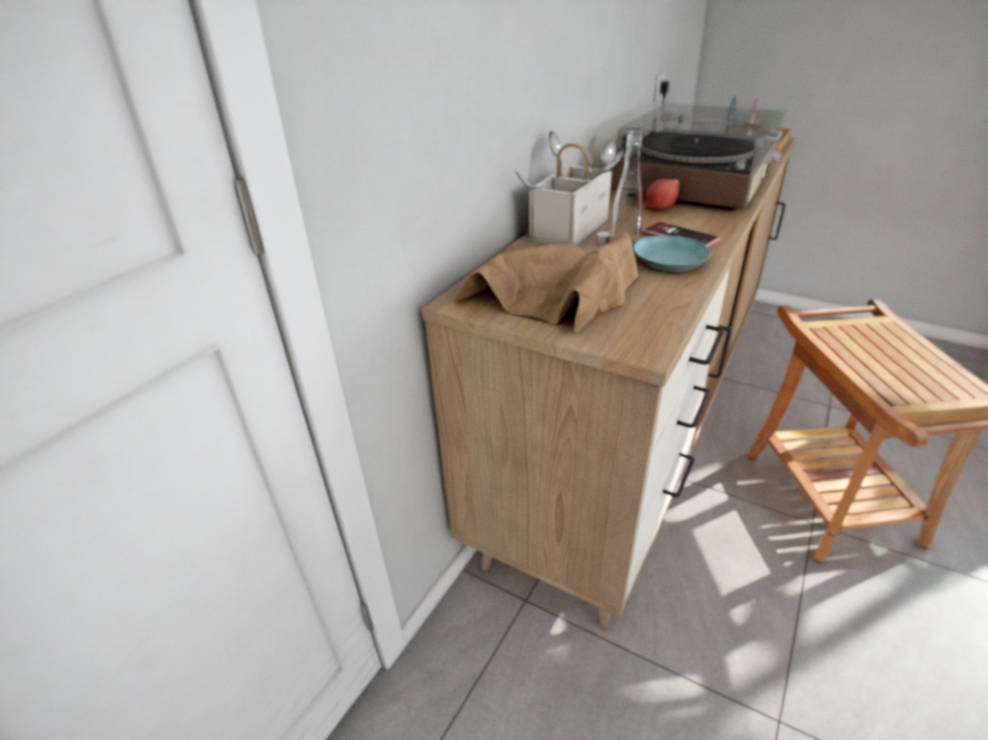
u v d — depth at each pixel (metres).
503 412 1.007
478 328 0.922
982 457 1.694
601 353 0.827
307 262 0.726
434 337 1.000
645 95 1.756
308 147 0.691
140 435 0.600
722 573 1.407
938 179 2.014
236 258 0.649
